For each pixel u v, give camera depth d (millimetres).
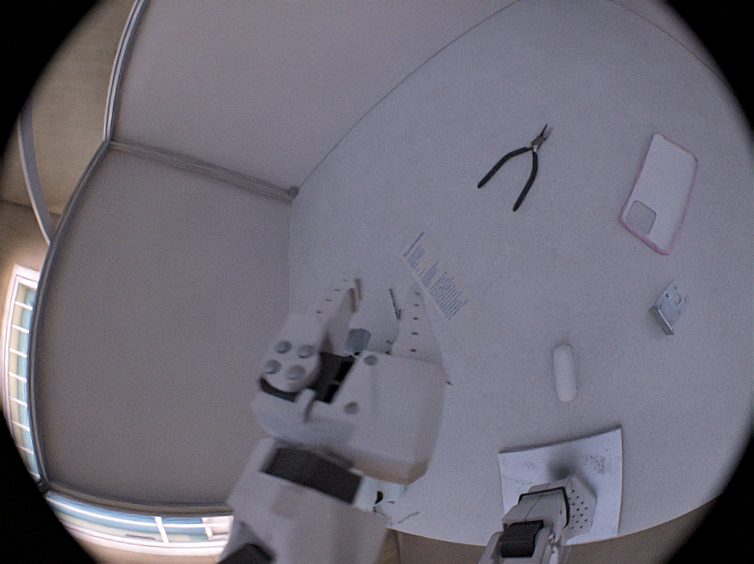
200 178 679
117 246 440
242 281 684
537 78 308
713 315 117
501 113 358
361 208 584
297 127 662
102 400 305
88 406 269
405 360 96
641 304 194
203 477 400
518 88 336
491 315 332
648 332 182
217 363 552
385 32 438
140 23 194
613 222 228
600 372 217
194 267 593
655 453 133
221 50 382
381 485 346
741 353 71
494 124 367
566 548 134
